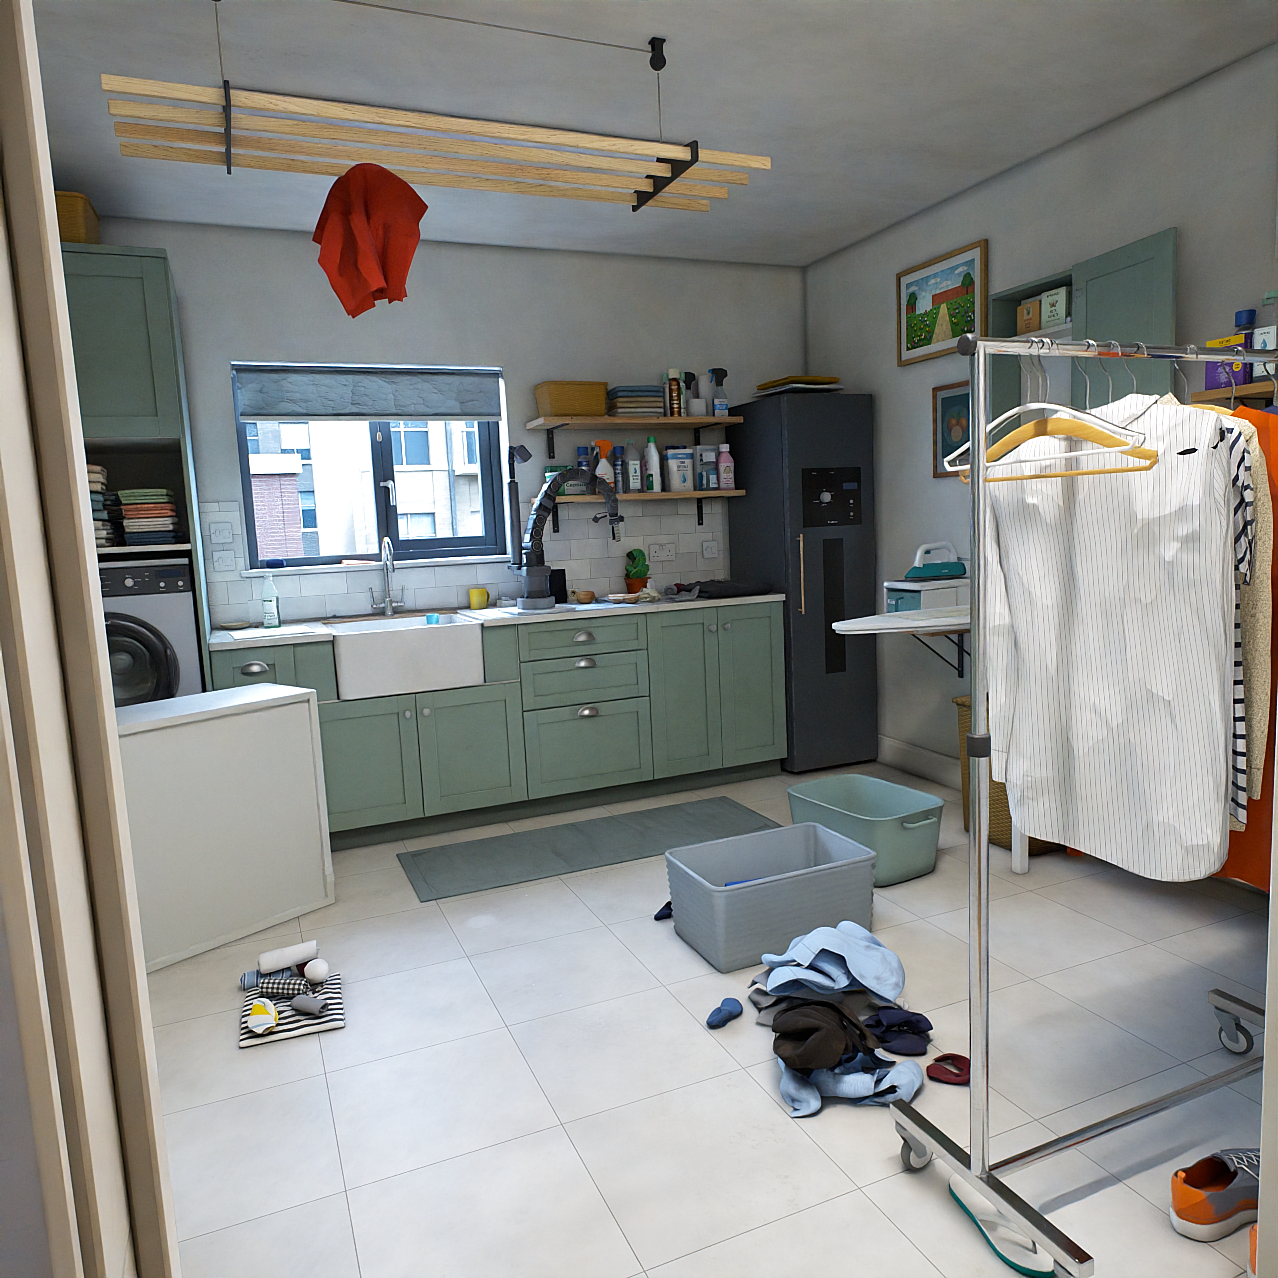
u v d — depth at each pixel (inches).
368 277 96.19
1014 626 68.53
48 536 13.54
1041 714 66.80
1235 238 115.97
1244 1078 82.34
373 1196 72.72
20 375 12.93
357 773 150.21
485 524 185.00
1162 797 60.21
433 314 170.71
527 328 177.79
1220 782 56.94
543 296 178.42
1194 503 56.38
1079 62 112.10
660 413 180.51
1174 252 112.92
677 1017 96.77
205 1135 81.14
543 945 114.79
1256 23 104.74
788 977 88.92
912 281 168.66
